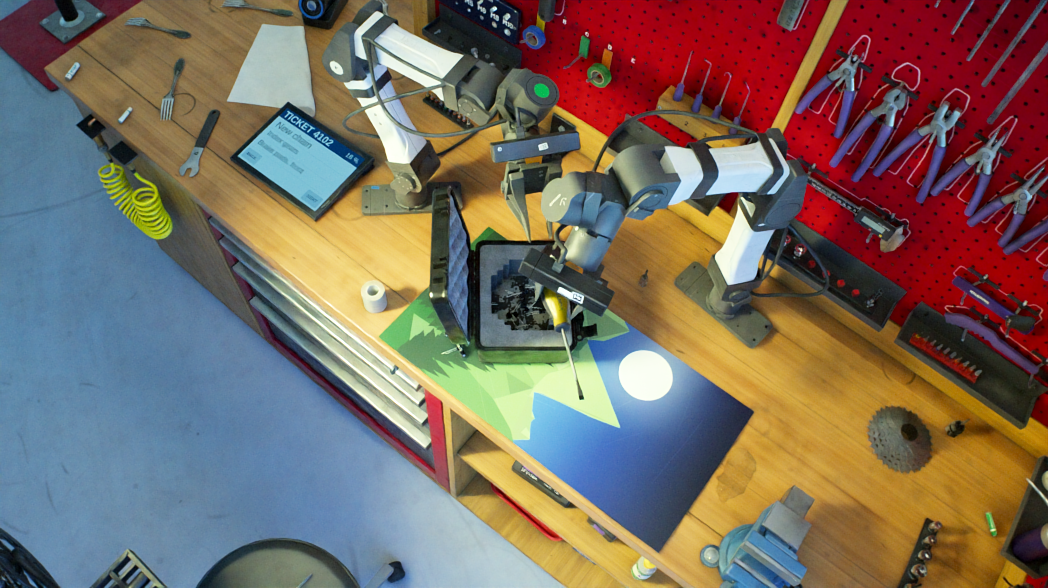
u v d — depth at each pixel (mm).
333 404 2234
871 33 1017
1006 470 1338
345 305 1421
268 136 1580
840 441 1349
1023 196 1003
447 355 1381
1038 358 1201
